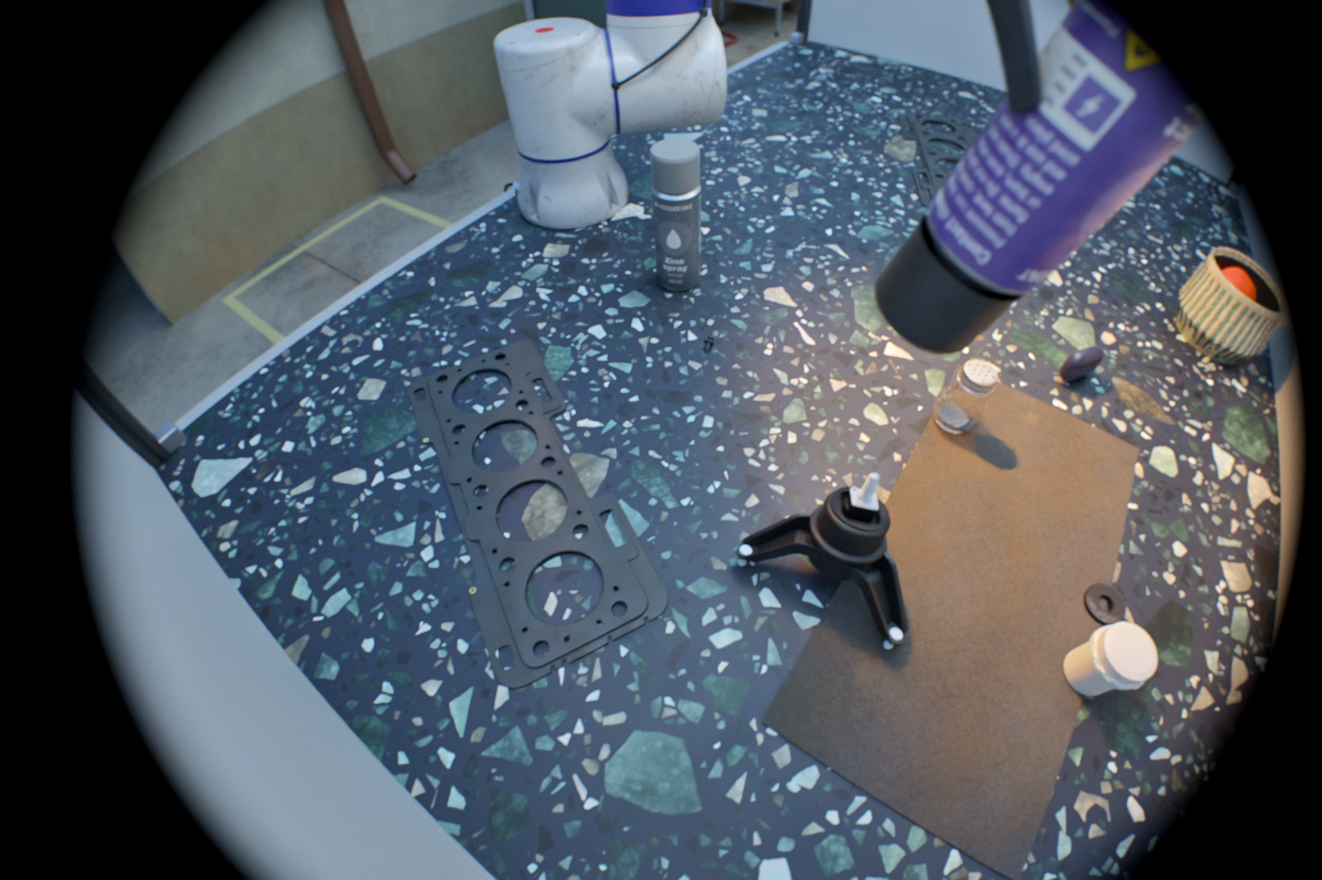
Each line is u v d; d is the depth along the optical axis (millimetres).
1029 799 406
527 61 699
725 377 694
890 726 448
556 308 780
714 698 469
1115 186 181
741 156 1047
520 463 620
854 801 417
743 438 636
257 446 642
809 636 499
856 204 937
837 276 814
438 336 751
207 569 495
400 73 2209
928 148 1060
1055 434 629
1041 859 379
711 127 1130
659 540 560
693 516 576
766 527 527
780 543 519
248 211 1960
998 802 407
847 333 739
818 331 742
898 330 275
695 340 736
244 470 620
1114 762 418
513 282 819
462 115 2583
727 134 1108
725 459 619
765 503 584
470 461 614
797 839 402
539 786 428
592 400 675
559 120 770
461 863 366
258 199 1972
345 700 466
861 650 488
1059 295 789
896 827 404
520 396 671
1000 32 173
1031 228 204
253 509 587
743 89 1263
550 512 582
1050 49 172
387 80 2177
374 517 581
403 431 651
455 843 395
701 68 755
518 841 403
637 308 777
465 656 492
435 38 2252
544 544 551
